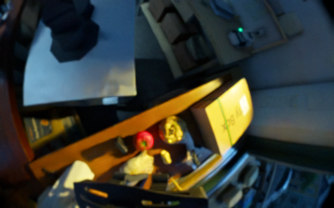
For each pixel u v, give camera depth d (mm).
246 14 594
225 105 335
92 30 297
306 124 192
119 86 342
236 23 654
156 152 337
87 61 304
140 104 1265
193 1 497
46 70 243
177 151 363
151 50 1330
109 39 329
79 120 932
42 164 191
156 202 79
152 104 974
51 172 202
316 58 215
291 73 476
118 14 338
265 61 670
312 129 150
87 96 304
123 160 300
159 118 345
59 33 197
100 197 73
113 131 296
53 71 256
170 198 67
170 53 1148
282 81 581
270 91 664
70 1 136
